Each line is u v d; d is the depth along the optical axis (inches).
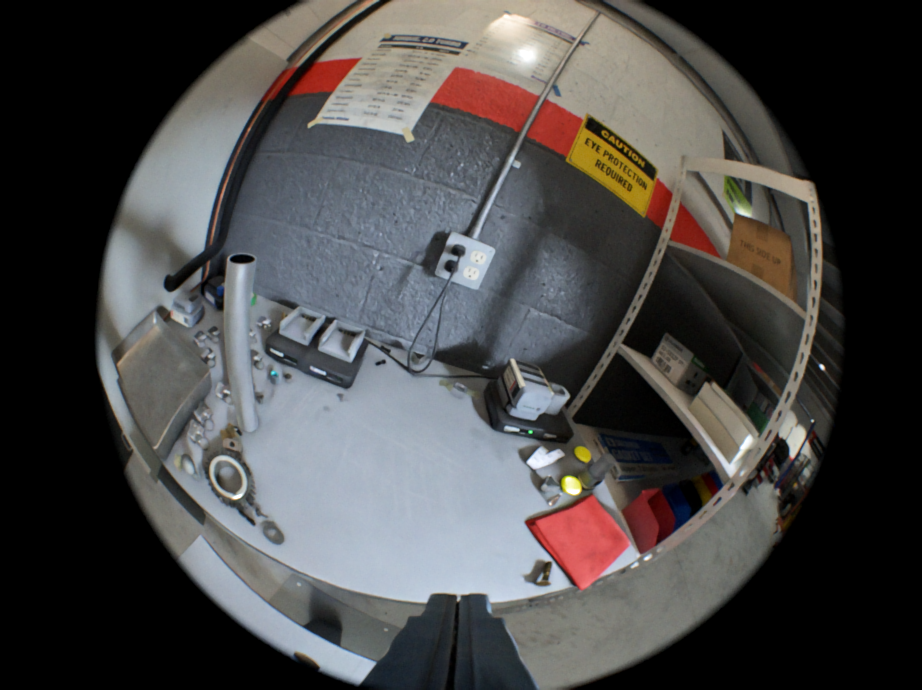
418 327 28.67
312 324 19.60
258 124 13.39
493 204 24.16
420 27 11.61
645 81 15.04
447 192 23.30
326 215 22.68
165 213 6.08
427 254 25.66
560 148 21.82
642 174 22.83
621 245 26.67
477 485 15.68
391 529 10.46
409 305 27.60
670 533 13.87
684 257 21.83
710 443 12.30
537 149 21.86
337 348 19.60
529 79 17.63
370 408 18.16
